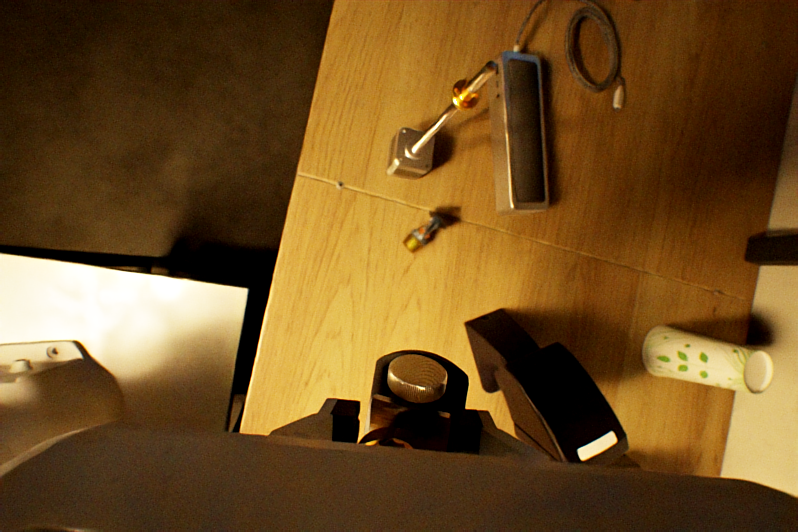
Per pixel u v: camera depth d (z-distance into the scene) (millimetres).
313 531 63
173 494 71
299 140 1226
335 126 374
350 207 381
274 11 1191
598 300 469
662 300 498
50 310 406
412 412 139
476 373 426
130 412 430
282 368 368
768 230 555
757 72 530
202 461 82
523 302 440
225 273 992
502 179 400
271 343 365
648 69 477
